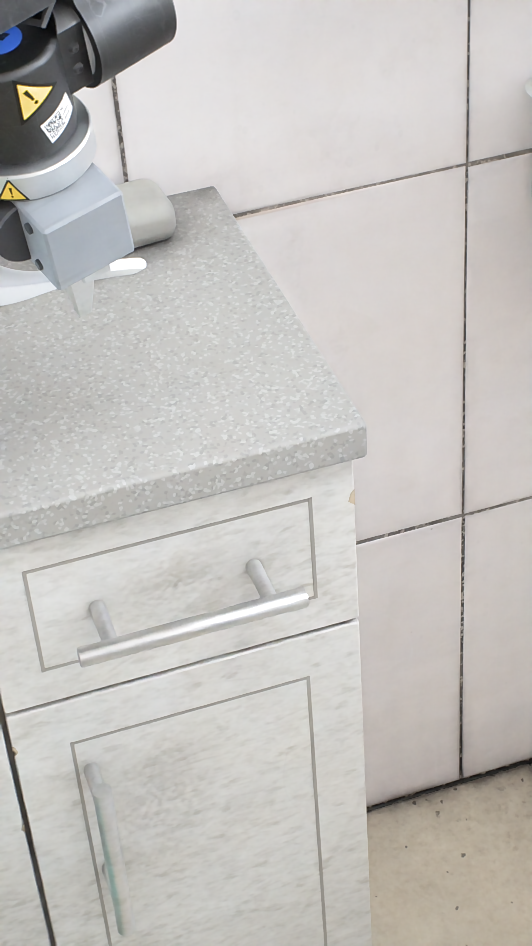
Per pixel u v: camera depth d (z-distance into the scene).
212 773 1.133
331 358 1.334
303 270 1.278
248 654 1.080
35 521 0.951
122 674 1.056
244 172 1.214
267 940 1.256
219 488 0.978
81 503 0.953
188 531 1.005
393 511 1.449
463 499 1.468
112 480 0.958
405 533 1.469
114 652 0.983
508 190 1.294
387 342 1.342
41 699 1.047
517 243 1.326
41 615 1.008
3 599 0.992
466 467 1.446
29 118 0.816
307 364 1.033
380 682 1.567
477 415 1.416
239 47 1.157
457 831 1.640
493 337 1.373
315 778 1.168
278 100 1.190
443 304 1.337
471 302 1.345
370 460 1.407
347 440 0.987
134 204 1.134
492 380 1.399
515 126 1.263
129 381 1.031
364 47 1.187
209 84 1.166
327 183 1.241
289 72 1.180
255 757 1.137
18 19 0.787
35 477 0.965
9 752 1.091
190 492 0.973
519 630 1.585
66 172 0.842
